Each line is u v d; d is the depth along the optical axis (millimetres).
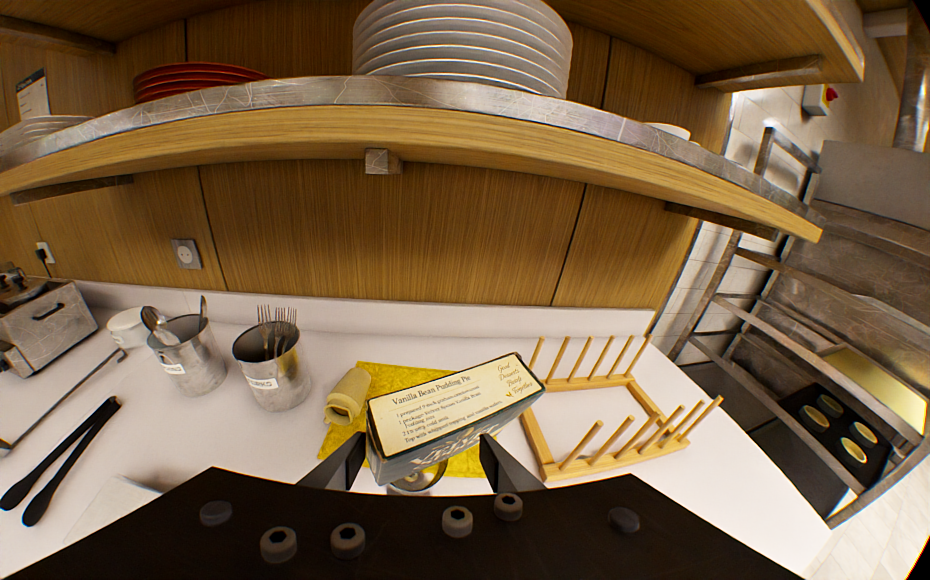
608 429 386
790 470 288
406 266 562
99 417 272
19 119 288
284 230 514
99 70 301
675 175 188
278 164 450
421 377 499
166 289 556
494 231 528
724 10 161
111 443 258
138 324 472
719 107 375
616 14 272
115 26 234
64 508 148
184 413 350
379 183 477
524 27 158
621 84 381
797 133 362
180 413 348
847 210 288
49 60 248
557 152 184
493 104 168
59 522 131
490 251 549
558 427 398
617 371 529
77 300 414
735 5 142
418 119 173
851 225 187
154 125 158
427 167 465
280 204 487
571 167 208
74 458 203
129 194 445
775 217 202
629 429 381
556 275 581
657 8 222
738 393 562
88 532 123
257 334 415
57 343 355
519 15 155
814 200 391
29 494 132
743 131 392
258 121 166
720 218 356
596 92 392
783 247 548
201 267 538
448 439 114
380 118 172
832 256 348
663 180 191
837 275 333
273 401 376
